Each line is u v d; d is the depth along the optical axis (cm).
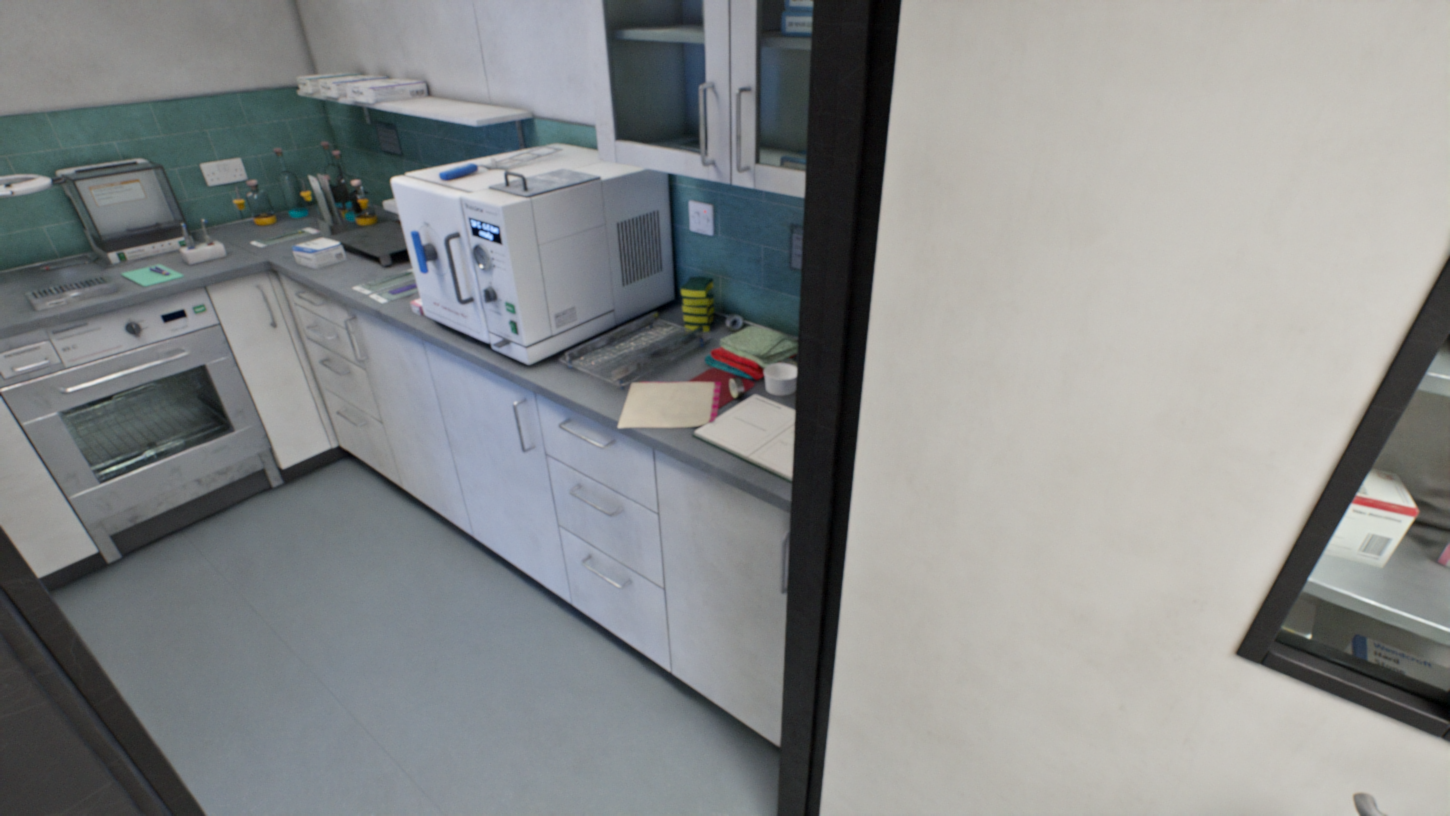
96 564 249.3
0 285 233.5
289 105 296.2
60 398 221.7
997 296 79.6
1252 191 62.1
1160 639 85.9
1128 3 61.6
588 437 174.3
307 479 294.9
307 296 250.6
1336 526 69.2
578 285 185.0
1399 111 54.7
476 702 203.2
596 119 166.2
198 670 213.0
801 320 105.2
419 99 248.5
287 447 282.1
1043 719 102.3
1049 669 97.7
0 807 32.2
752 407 162.6
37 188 213.8
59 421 223.3
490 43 225.0
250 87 284.2
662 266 208.4
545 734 194.5
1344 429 65.6
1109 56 64.0
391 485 291.2
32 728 32.2
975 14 68.9
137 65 255.5
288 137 299.6
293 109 297.8
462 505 242.8
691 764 186.9
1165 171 65.2
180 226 261.0
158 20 256.1
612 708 201.4
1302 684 78.1
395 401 240.9
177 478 254.7
